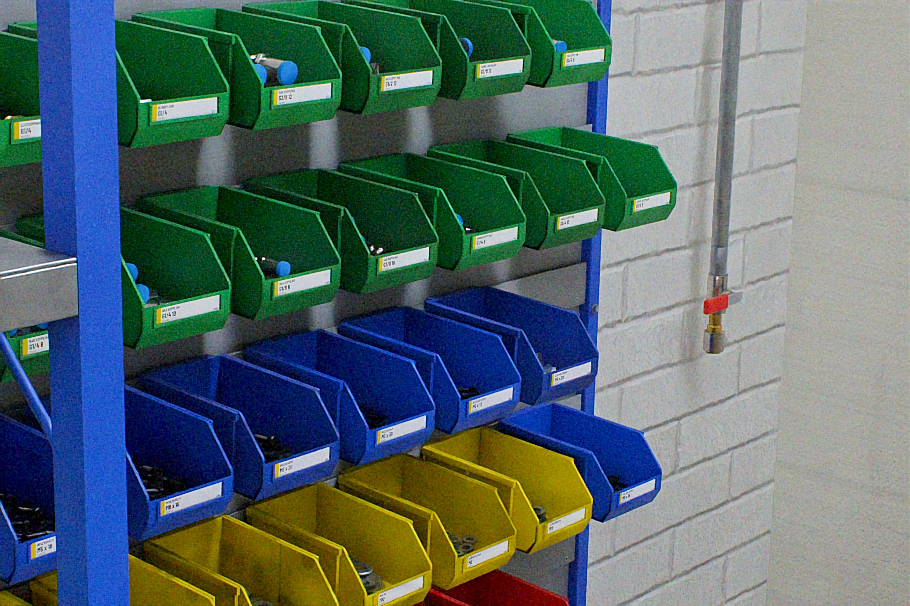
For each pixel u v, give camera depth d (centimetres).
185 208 164.8
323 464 161.4
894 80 234.1
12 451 152.1
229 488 153.6
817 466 252.2
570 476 195.0
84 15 100.1
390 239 171.3
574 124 207.2
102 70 101.7
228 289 149.2
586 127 207.5
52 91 101.6
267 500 179.6
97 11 100.7
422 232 168.4
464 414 175.2
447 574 179.3
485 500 186.5
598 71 181.5
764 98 237.0
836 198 242.8
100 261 104.0
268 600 171.3
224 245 154.3
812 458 252.5
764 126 238.3
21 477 151.8
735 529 251.9
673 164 224.4
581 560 221.9
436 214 171.8
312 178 175.9
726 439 245.7
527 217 180.9
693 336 234.9
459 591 205.2
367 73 157.0
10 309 100.0
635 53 214.3
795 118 243.6
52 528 145.7
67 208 102.6
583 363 188.0
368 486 184.5
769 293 247.0
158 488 154.9
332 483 186.9
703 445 241.7
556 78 176.9
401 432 168.7
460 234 170.2
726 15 218.7
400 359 173.2
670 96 221.2
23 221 151.1
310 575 168.2
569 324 191.3
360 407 176.1
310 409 164.1
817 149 243.4
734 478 249.2
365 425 165.0
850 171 240.7
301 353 179.3
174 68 149.0
